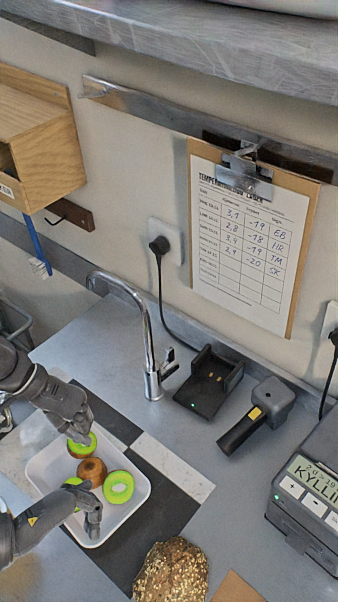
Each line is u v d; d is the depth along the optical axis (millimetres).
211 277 934
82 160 1055
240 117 738
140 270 1158
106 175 1033
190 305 1105
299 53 371
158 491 899
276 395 935
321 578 801
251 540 840
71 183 1058
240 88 712
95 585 803
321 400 933
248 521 862
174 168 889
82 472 894
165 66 777
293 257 772
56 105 995
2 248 1623
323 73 354
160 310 1128
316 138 679
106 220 1130
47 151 976
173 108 794
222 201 803
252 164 707
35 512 649
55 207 1208
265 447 957
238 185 756
